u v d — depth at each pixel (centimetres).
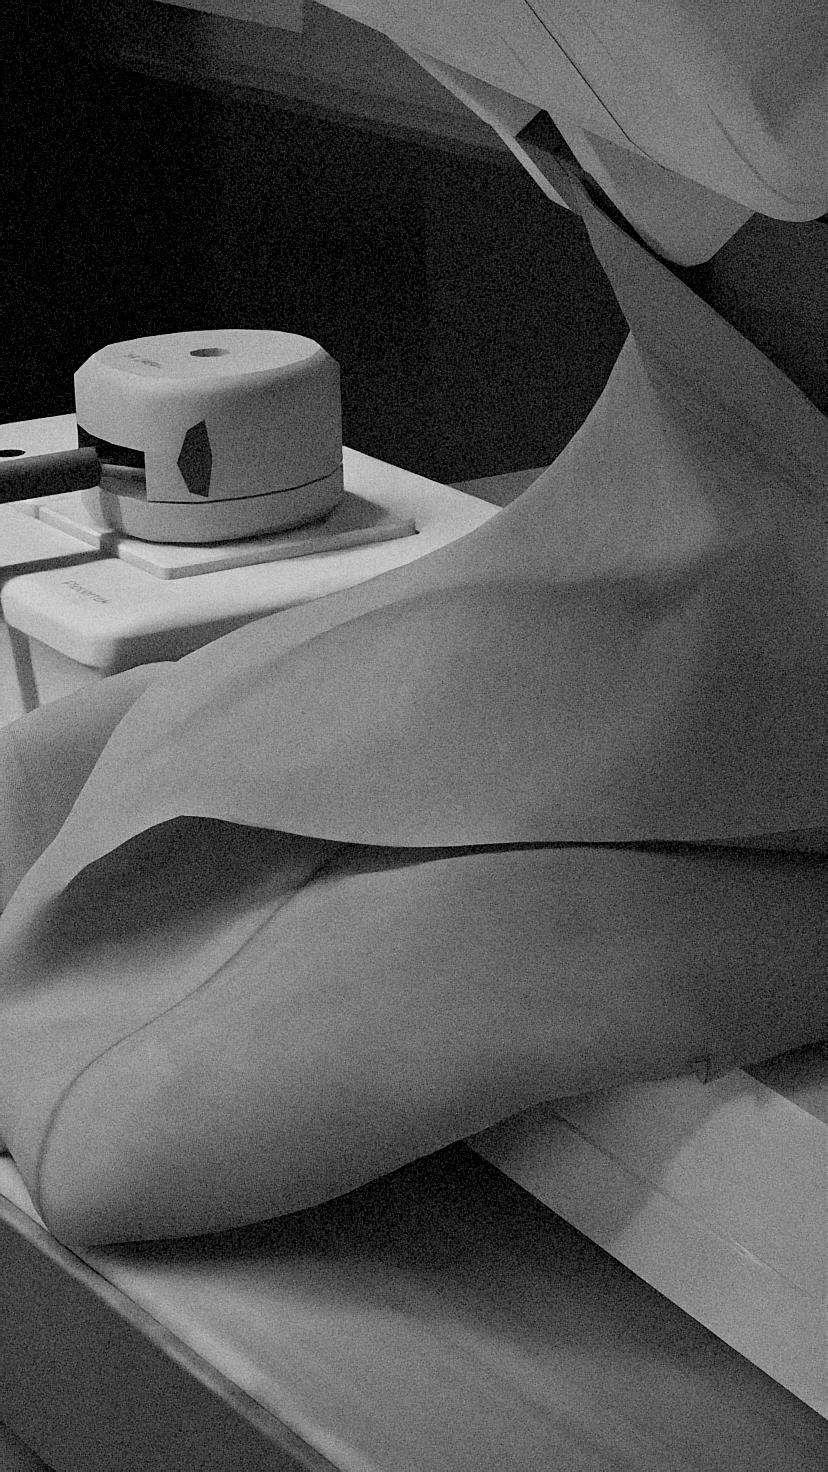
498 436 118.9
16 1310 47.3
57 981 48.9
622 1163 43.8
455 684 49.0
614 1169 43.9
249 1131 44.0
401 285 122.2
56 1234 45.7
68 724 55.5
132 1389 44.7
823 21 36.7
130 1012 47.6
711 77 36.5
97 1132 45.2
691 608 48.4
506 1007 41.9
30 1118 46.2
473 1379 42.6
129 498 60.4
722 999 40.7
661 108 38.1
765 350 49.6
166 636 57.5
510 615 49.4
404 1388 42.4
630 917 43.4
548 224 114.3
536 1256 45.4
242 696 50.4
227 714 50.2
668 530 52.0
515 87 42.1
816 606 47.1
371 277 123.8
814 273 49.2
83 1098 45.6
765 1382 42.4
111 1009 48.0
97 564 60.3
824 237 49.1
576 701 48.1
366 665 49.7
